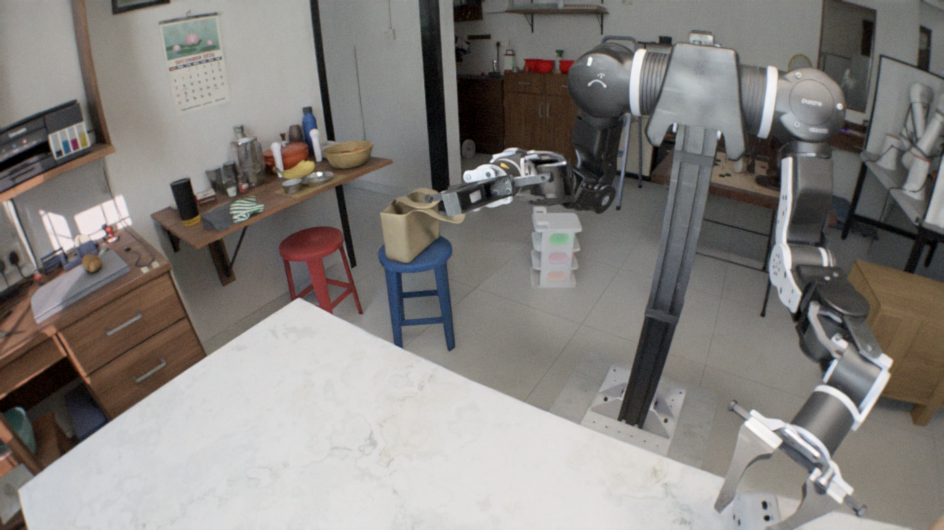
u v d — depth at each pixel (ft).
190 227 4.155
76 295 2.895
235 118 5.356
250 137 5.152
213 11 4.520
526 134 13.121
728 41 9.539
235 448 1.846
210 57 4.710
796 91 1.396
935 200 3.683
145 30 3.877
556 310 6.689
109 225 4.241
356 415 2.062
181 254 5.212
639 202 10.488
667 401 2.961
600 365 3.419
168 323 3.620
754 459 1.060
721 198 10.700
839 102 1.301
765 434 1.073
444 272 5.473
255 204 4.500
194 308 5.566
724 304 6.508
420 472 1.763
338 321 2.766
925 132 4.484
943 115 4.013
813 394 1.043
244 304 6.311
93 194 3.969
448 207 1.520
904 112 6.244
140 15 3.746
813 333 1.250
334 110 11.433
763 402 4.606
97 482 1.541
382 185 11.556
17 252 3.198
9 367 2.260
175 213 4.603
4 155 2.276
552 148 12.815
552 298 6.982
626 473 1.681
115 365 3.191
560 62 11.908
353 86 10.581
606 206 2.483
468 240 8.950
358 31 9.626
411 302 7.067
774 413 4.420
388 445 1.897
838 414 0.929
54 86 3.169
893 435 3.610
